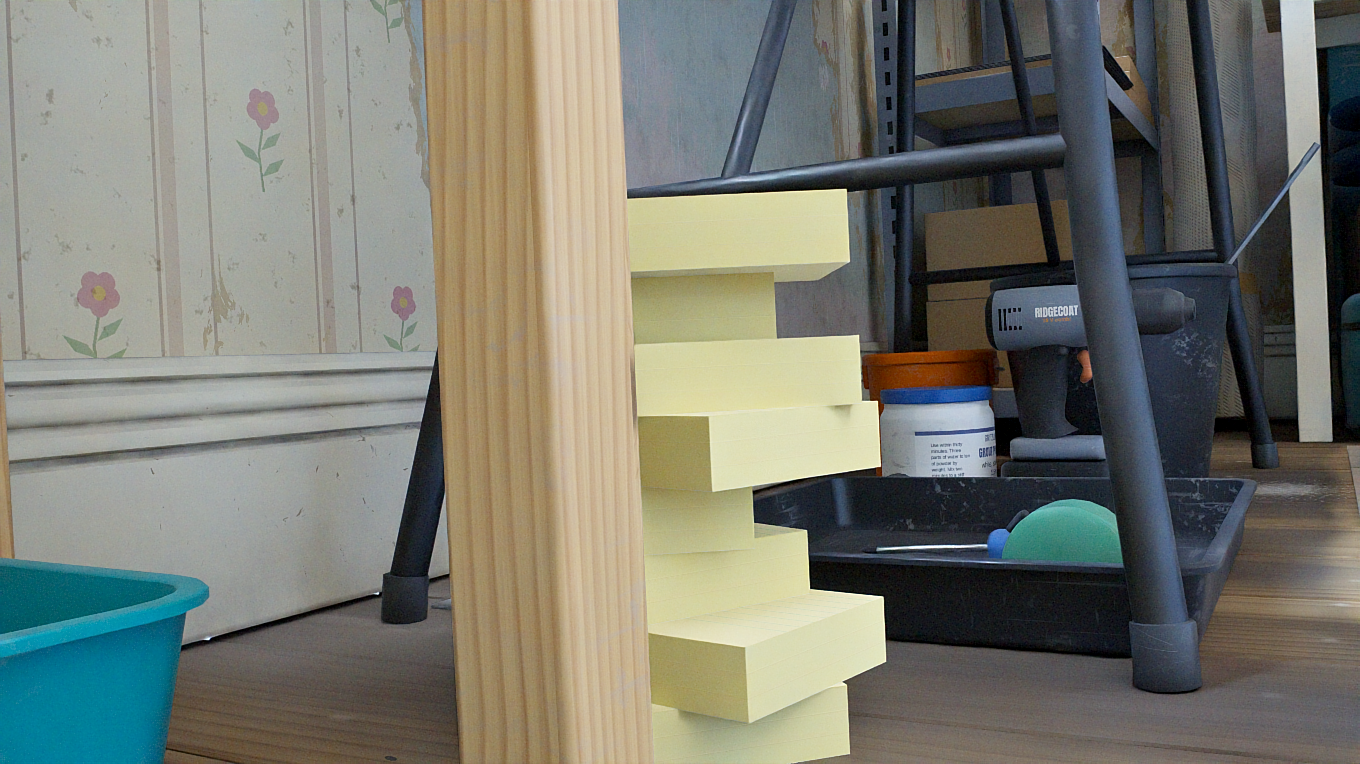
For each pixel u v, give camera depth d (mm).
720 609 496
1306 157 1253
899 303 1605
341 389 841
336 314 860
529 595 340
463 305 348
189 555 716
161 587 370
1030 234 1794
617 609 356
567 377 337
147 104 725
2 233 641
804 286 1626
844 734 475
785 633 451
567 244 339
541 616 338
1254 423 1420
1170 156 2310
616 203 363
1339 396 2160
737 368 475
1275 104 2213
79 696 314
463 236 347
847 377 486
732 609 498
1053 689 551
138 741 333
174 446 714
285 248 819
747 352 476
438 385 782
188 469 718
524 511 339
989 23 2434
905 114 1590
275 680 635
